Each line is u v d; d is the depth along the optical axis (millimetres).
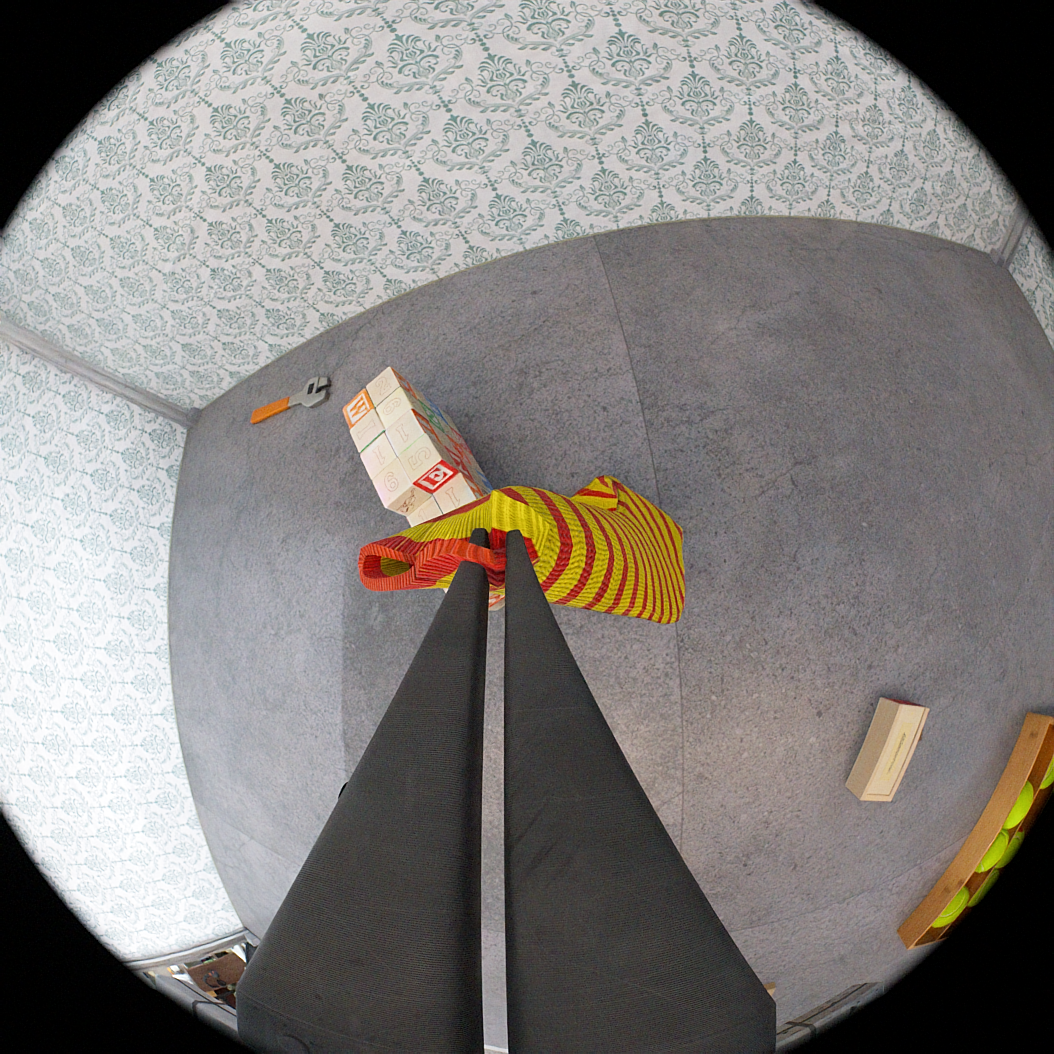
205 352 553
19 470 282
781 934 203
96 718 377
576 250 466
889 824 203
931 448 275
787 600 314
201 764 523
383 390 349
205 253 355
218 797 495
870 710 257
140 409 591
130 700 475
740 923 231
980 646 209
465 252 484
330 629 463
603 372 416
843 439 318
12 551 260
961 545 244
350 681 439
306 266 449
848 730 261
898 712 215
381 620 441
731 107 228
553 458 414
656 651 345
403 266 493
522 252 493
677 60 181
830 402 329
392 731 58
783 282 366
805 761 270
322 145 269
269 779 457
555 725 59
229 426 648
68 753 274
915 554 269
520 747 56
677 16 118
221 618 548
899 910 131
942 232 253
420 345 510
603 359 420
